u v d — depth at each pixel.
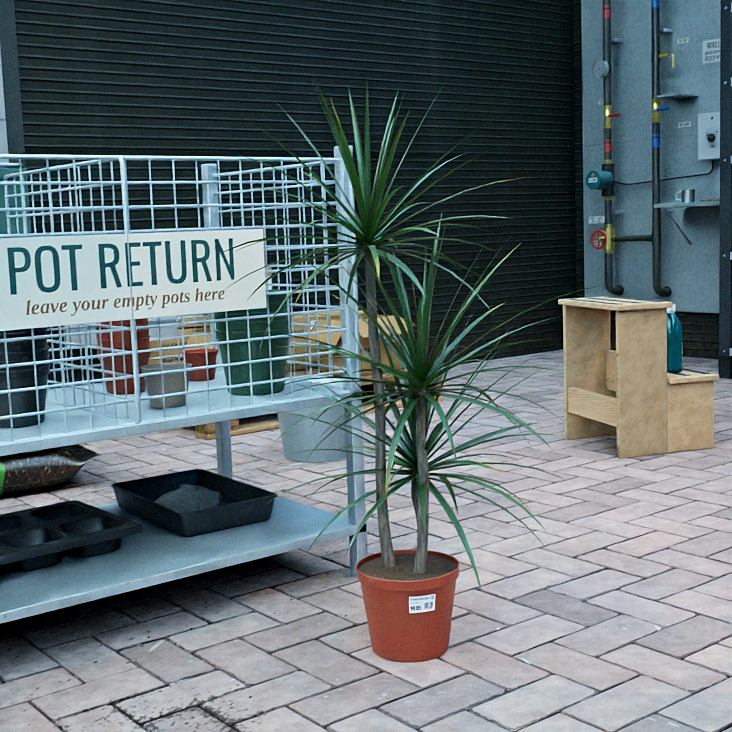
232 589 2.405
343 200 2.346
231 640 2.113
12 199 3.780
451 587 1.973
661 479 3.271
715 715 1.713
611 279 6.265
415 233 5.824
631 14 6.090
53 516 2.475
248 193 5.172
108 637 2.142
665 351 3.570
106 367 2.477
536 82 6.297
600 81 6.307
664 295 6.064
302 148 5.341
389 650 1.969
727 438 3.822
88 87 4.648
